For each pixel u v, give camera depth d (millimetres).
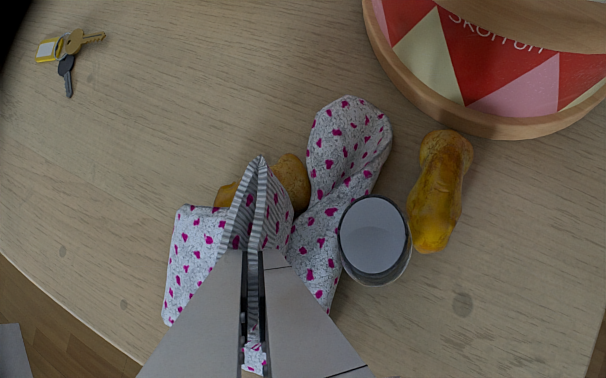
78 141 260
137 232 243
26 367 989
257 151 235
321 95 232
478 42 145
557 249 202
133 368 944
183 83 249
